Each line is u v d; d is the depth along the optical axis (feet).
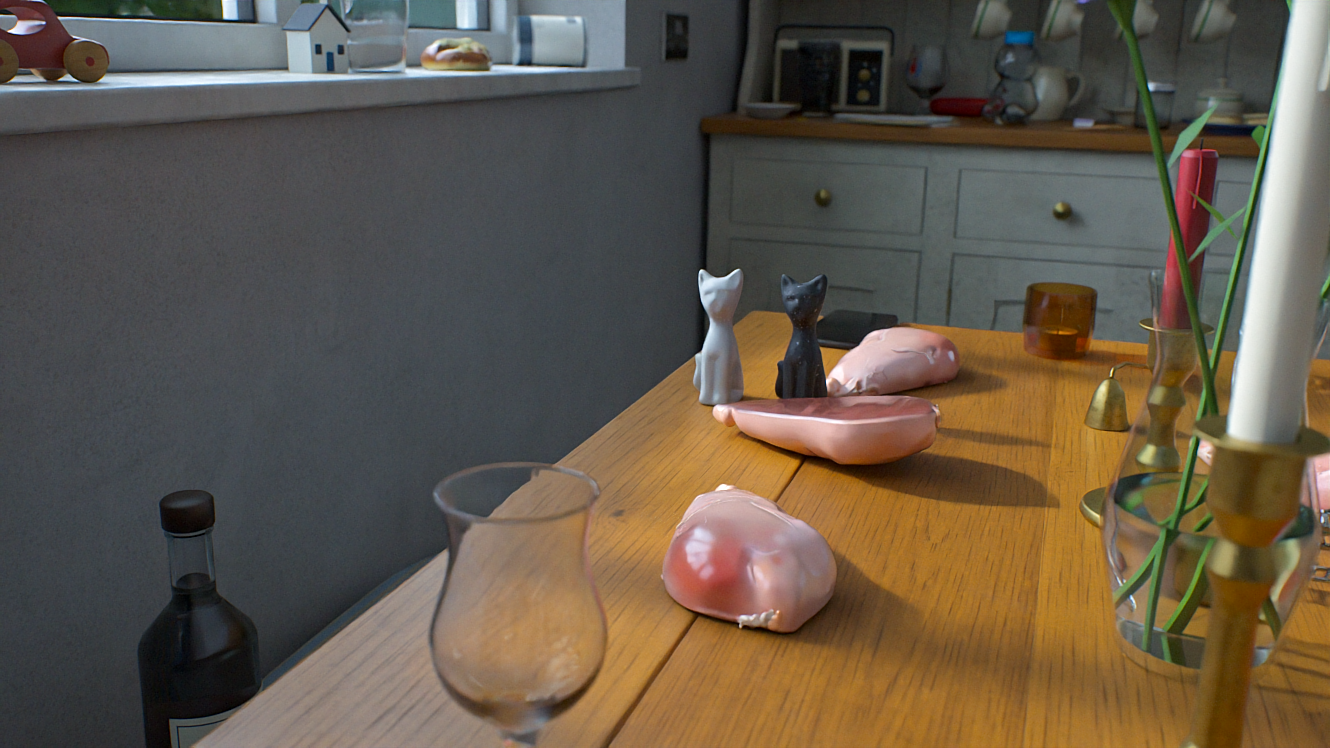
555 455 6.224
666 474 2.848
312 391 4.124
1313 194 1.277
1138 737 1.807
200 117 3.375
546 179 5.767
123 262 3.243
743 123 7.865
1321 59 1.245
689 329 8.256
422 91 4.478
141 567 3.428
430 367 4.883
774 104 8.205
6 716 3.034
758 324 4.385
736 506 2.312
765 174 7.986
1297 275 1.300
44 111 2.869
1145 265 7.408
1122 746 1.783
